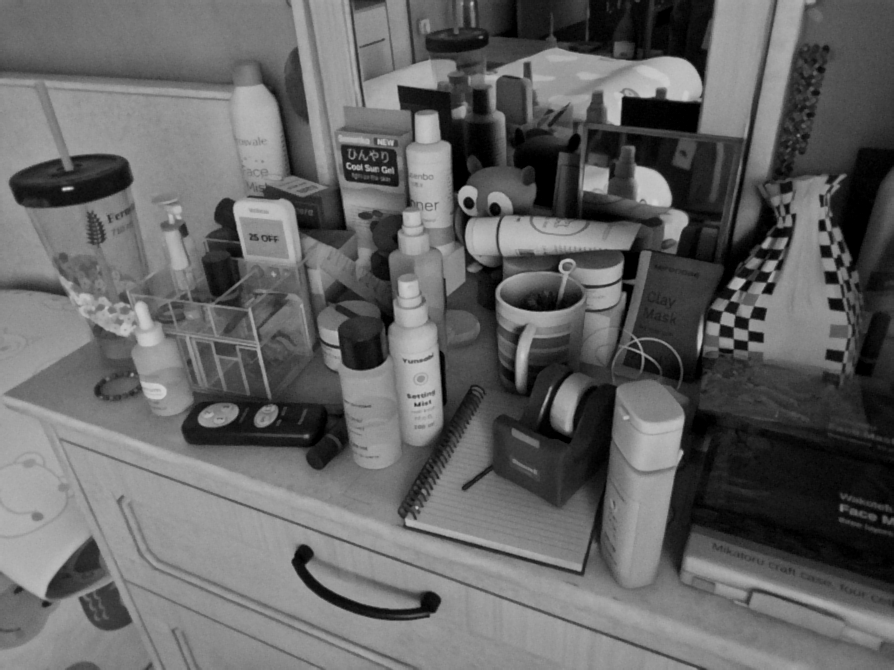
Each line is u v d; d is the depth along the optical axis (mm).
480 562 483
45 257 1376
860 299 598
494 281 756
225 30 992
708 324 623
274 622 719
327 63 828
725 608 438
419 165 734
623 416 393
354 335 506
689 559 442
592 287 635
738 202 644
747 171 614
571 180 731
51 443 728
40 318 1154
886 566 411
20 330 1116
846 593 413
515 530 490
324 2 786
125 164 642
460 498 520
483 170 721
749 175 615
